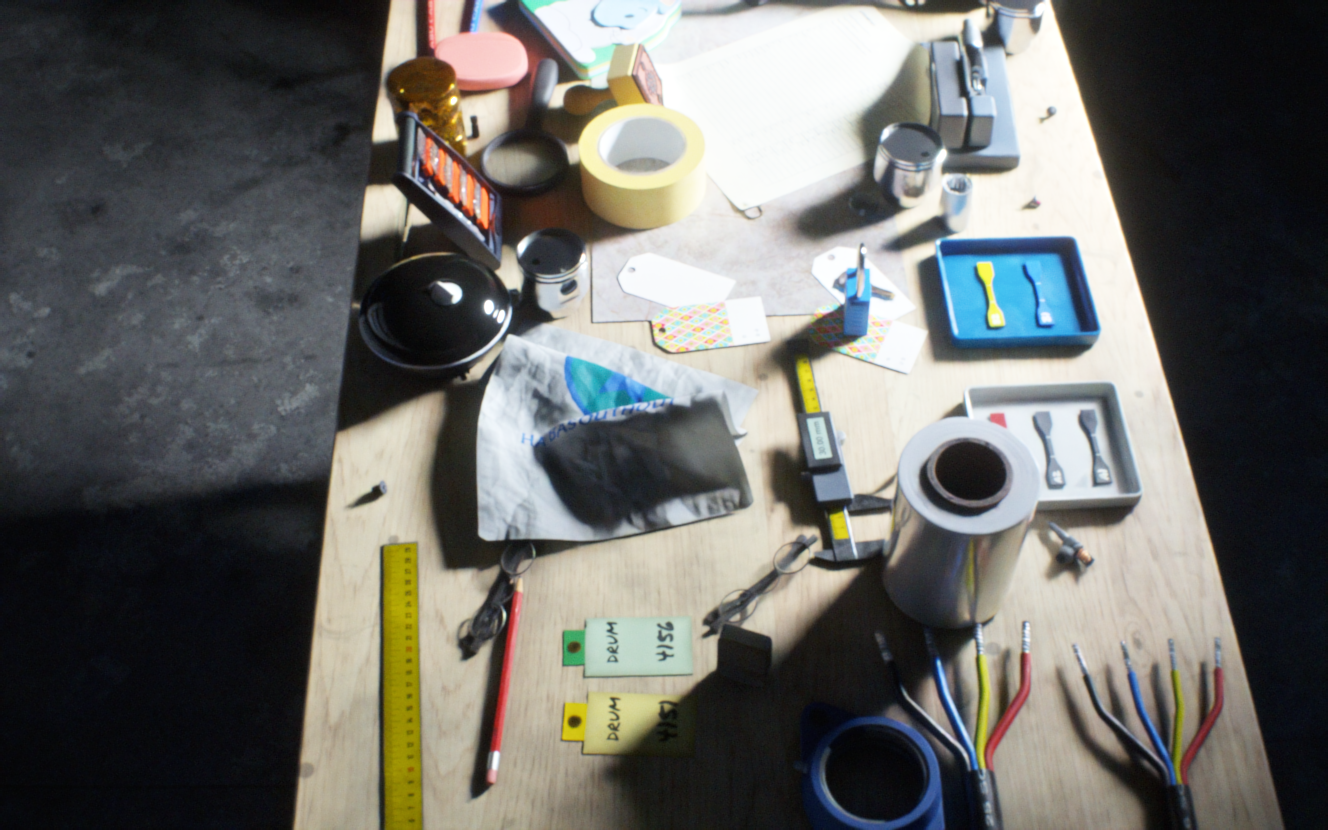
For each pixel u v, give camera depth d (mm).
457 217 1392
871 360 1365
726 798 1120
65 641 2213
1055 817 1102
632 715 1163
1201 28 3000
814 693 1170
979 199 1487
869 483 1287
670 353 1378
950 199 1431
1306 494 2313
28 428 2457
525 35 1655
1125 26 3005
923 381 1352
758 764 1136
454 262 1363
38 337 2577
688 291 1420
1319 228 2657
